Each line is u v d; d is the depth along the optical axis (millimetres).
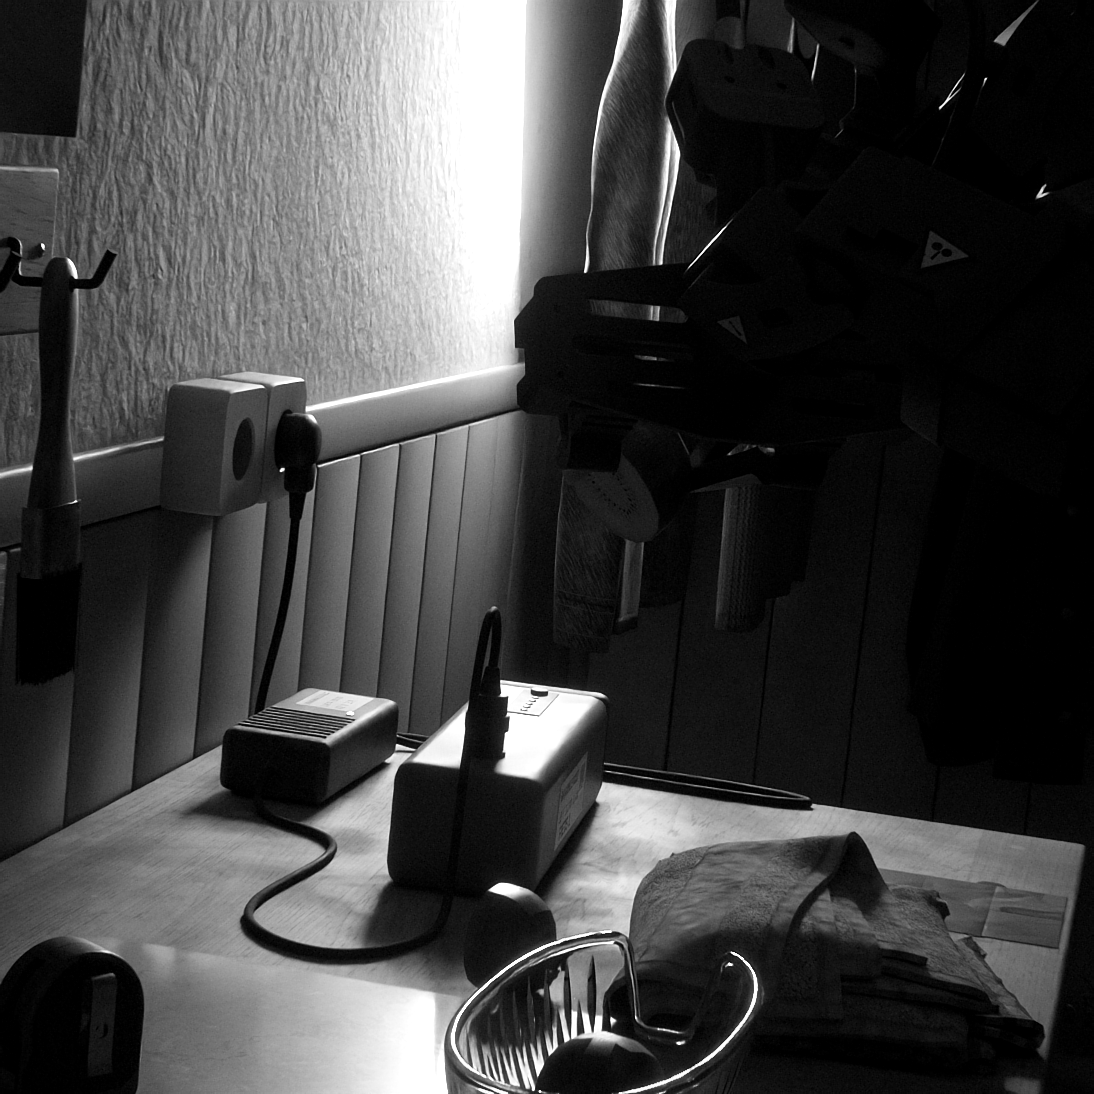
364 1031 1328
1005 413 817
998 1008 1415
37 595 1440
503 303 2619
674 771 3055
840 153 1098
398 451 2298
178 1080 1234
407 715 2436
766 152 952
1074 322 826
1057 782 2900
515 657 2825
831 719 3008
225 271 1857
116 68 1622
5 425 1536
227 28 1799
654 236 2492
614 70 2470
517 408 2721
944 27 2899
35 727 1612
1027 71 1127
